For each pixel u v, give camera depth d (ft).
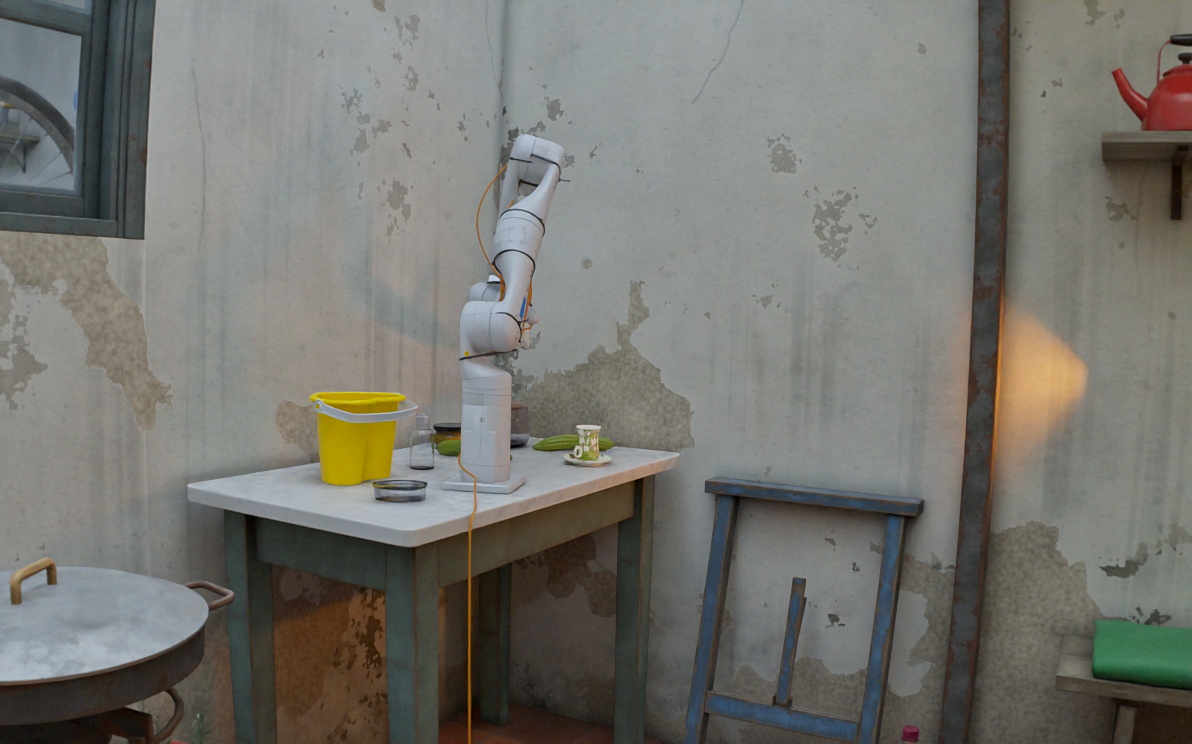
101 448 5.149
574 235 8.117
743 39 7.322
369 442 5.938
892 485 6.948
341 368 6.861
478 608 8.537
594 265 8.039
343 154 6.729
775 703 6.923
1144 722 6.140
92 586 3.871
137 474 5.374
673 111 7.633
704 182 7.538
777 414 7.345
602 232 7.989
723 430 7.562
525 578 8.519
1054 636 6.429
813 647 7.284
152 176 5.339
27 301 4.693
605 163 7.945
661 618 7.896
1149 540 6.109
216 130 5.724
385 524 4.800
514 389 8.476
